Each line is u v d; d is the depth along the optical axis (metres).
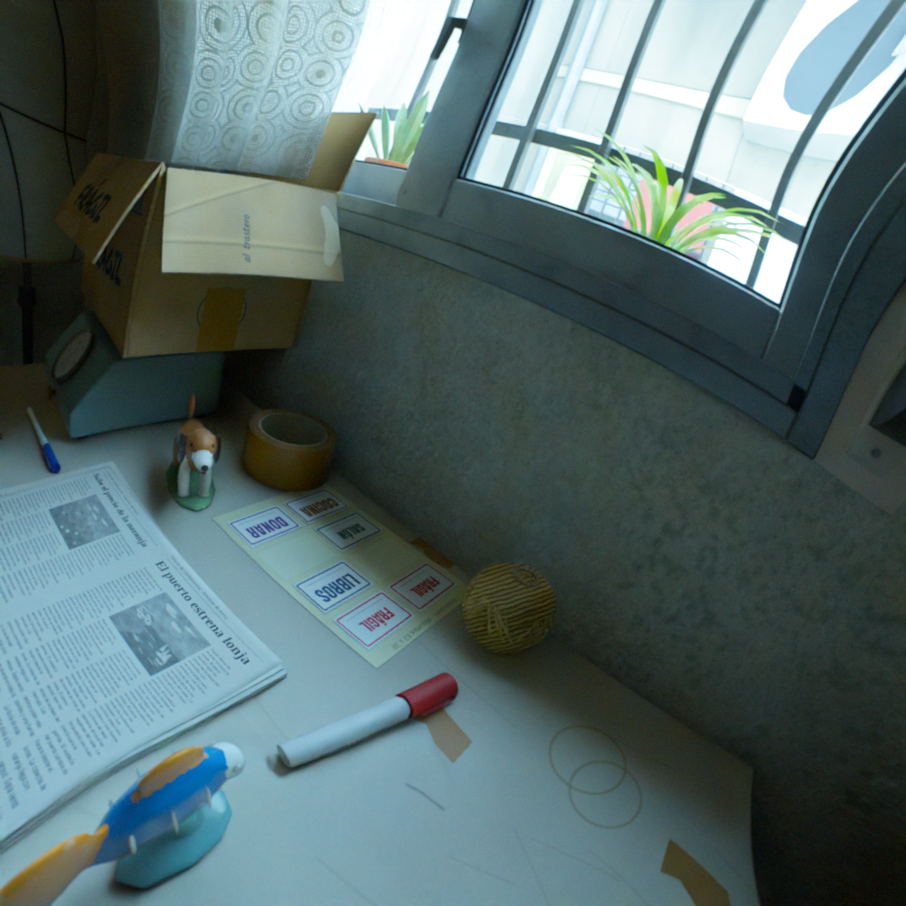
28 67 0.752
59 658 0.237
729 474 0.368
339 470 0.632
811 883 0.354
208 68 0.503
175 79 0.516
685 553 0.401
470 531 0.530
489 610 0.395
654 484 0.409
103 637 0.269
